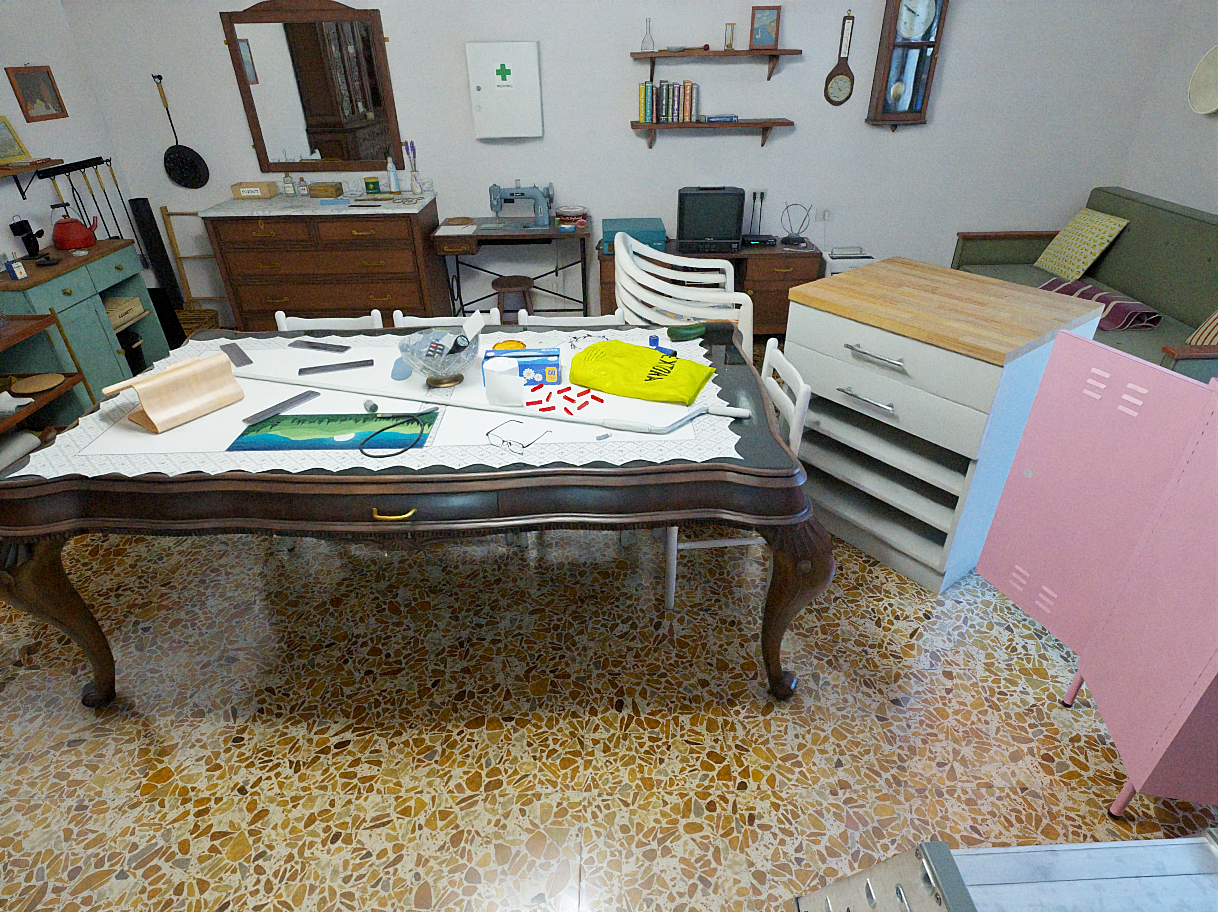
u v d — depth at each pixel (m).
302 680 2.135
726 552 2.633
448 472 1.657
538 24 3.714
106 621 2.369
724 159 4.074
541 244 4.334
